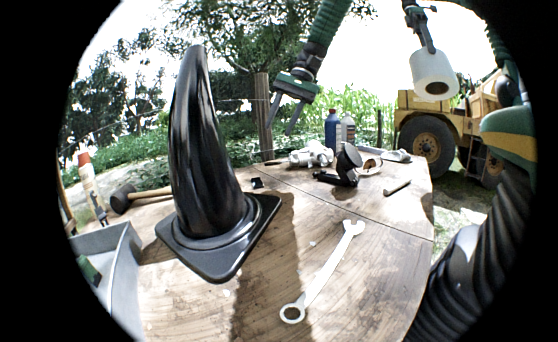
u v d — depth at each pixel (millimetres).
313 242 166
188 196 137
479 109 780
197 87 132
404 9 120
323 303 81
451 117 1261
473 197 978
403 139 2176
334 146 633
